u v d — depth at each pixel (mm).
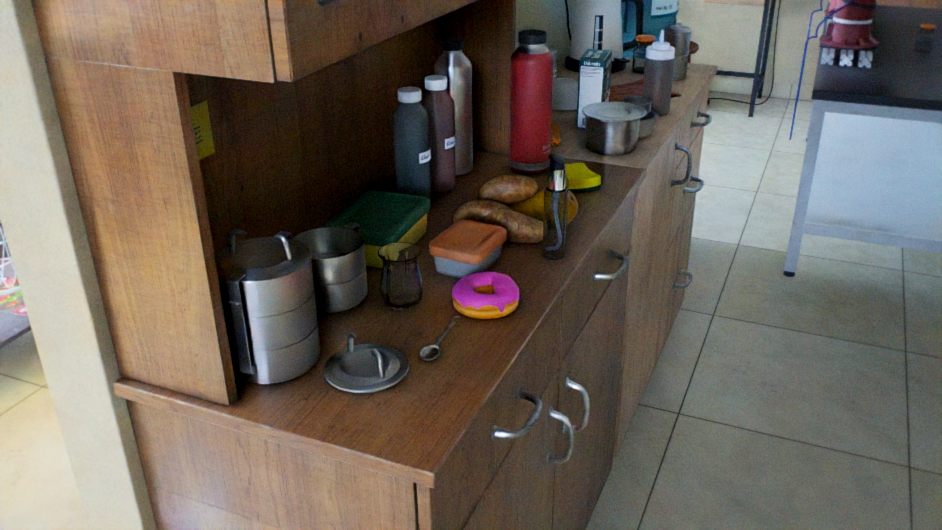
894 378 2602
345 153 1549
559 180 1360
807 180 3011
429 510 1009
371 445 1001
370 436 1016
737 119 4878
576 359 1571
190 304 1017
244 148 1278
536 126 1721
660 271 2316
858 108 2848
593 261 1560
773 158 4308
